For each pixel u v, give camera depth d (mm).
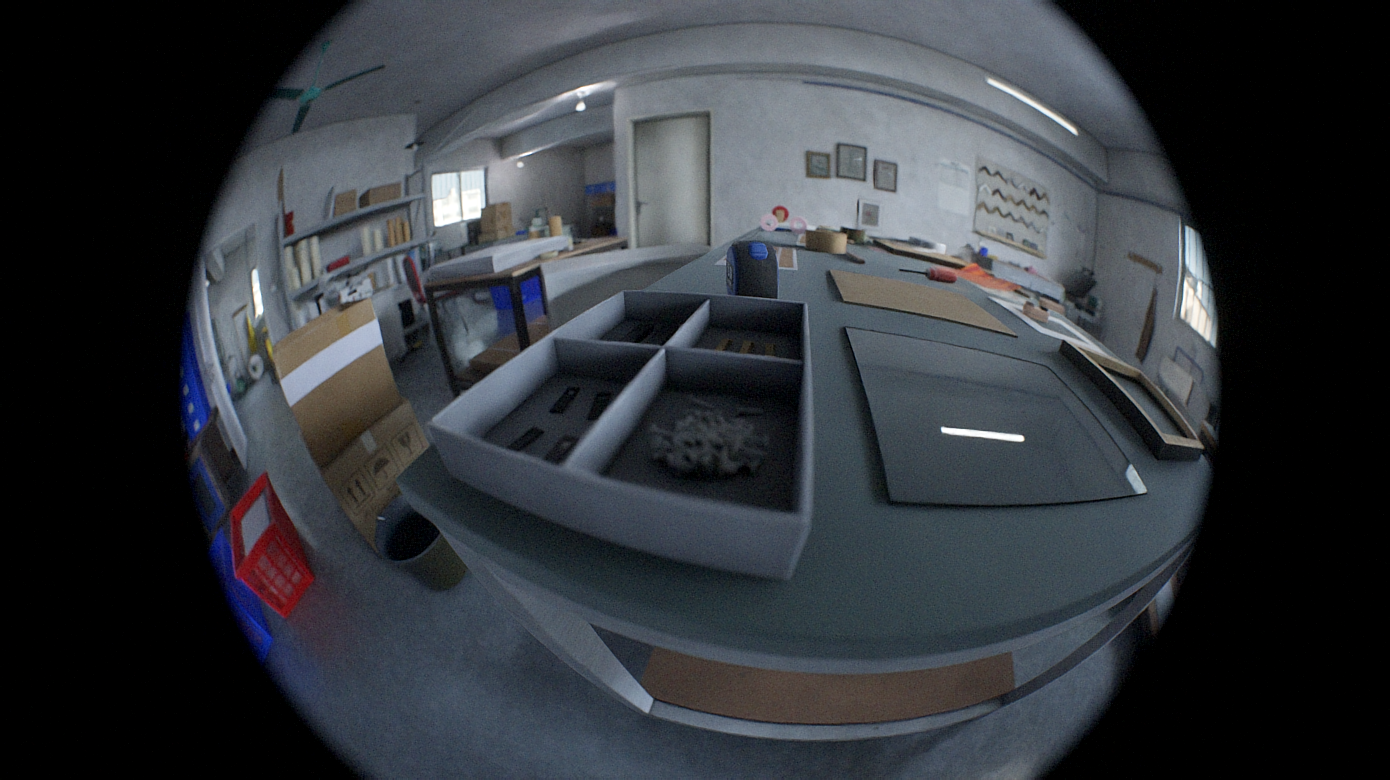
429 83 1810
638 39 2296
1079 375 214
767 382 174
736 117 2862
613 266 1180
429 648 558
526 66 2440
